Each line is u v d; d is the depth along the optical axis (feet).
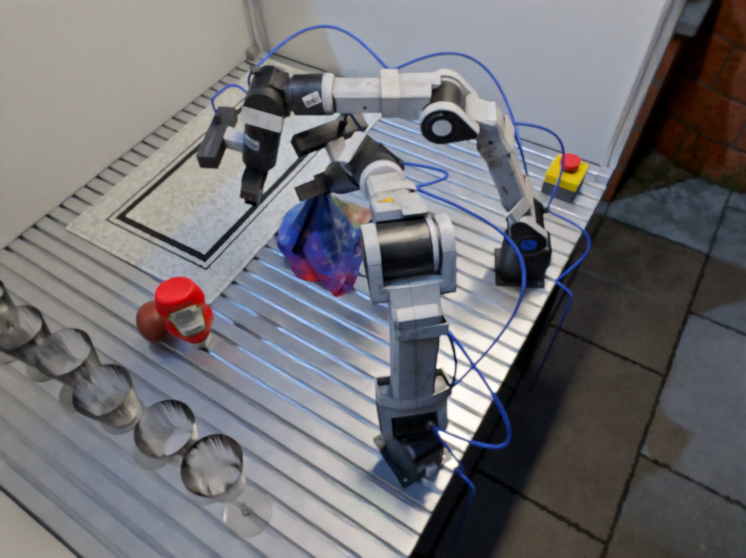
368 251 1.828
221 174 4.123
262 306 3.419
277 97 2.565
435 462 2.702
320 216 3.339
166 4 4.089
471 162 4.110
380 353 3.192
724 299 6.649
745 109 6.919
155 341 3.205
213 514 2.704
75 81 3.735
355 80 2.602
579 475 5.503
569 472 5.524
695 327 6.439
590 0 3.301
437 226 1.867
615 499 5.357
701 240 7.195
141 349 3.272
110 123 4.101
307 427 2.946
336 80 2.615
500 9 3.636
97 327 3.424
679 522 5.214
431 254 1.852
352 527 2.645
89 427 3.038
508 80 3.965
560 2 3.401
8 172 3.604
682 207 7.546
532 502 5.370
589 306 6.667
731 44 6.672
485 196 3.931
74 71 3.700
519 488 5.452
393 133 4.342
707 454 5.576
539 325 5.456
